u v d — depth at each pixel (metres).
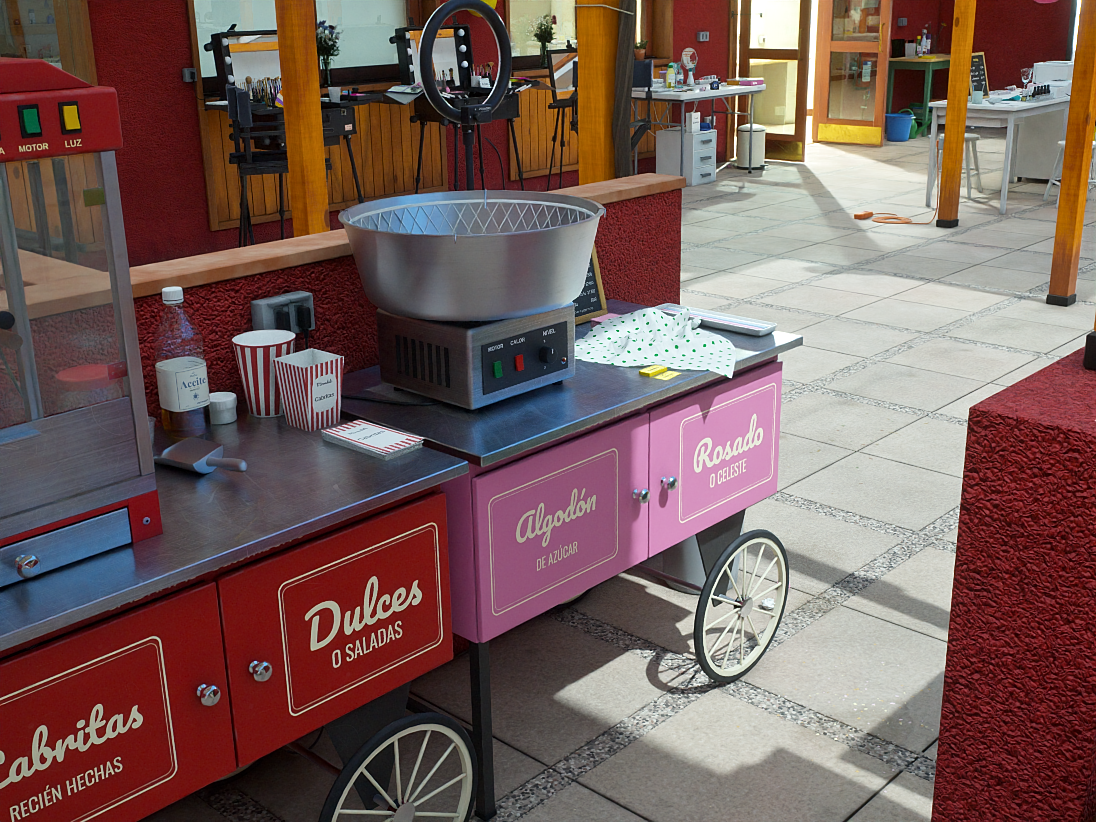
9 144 1.627
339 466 2.188
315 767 2.746
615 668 3.120
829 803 2.592
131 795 1.877
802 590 3.500
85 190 1.727
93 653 1.781
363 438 2.280
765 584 3.539
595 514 2.560
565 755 2.771
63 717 1.767
